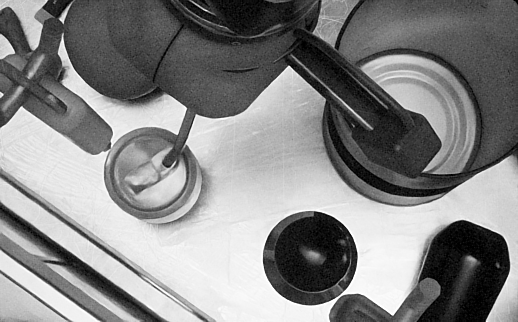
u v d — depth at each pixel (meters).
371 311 0.359
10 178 0.762
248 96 0.457
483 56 0.725
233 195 0.799
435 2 0.674
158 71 0.448
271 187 0.799
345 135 0.644
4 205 0.742
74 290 0.310
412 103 0.799
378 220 0.795
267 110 0.804
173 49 0.434
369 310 0.359
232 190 0.800
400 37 0.767
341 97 0.446
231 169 0.801
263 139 0.802
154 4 0.431
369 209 0.796
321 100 0.804
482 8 0.652
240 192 0.799
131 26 0.446
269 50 0.434
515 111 0.677
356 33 0.684
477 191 0.796
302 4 0.384
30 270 0.291
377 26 0.712
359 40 0.720
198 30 0.418
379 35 0.745
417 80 0.801
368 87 0.428
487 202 0.795
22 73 0.346
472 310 0.745
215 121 0.804
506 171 0.797
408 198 0.737
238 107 0.460
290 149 0.801
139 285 0.735
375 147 0.442
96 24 0.745
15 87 0.349
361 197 0.797
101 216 0.800
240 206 0.798
